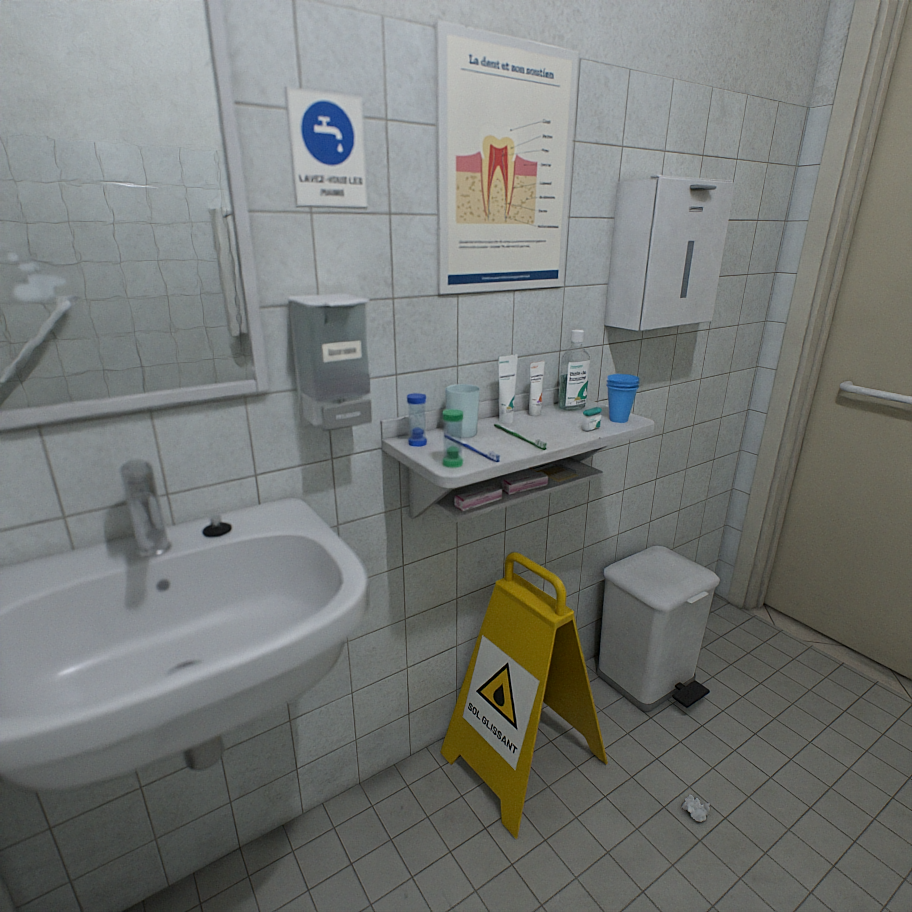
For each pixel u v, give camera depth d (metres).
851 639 1.918
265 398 1.021
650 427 1.276
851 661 1.882
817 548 1.951
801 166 1.680
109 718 0.620
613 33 1.195
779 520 2.009
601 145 1.261
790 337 1.796
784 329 1.814
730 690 1.763
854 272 1.695
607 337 1.462
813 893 1.223
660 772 1.496
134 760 0.682
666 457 1.776
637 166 1.338
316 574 0.969
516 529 1.497
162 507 0.981
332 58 0.911
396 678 1.422
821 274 1.698
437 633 1.453
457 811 1.395
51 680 0.824
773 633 2.013
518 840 1.329
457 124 1.052
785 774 1.491
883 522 1.766
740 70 1.437
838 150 1.588
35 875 1.060
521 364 1.330
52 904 1.097
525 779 1.310
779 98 1.553
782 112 1.569
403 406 1.187
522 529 1.510
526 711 1.312
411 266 1.099
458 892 1.224
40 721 0.601
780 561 2.071
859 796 1.433
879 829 1.354
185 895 1.219
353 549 1.229
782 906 1.199
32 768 0.631
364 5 0.919
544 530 1.561
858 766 1.513
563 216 1.254
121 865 1.155
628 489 1.717
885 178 1.587
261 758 1.267
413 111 1.009
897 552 1.751
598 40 1.180
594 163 1.266
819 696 1.740
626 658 1.691
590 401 1.443
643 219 1.282
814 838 1.334
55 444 0.865
